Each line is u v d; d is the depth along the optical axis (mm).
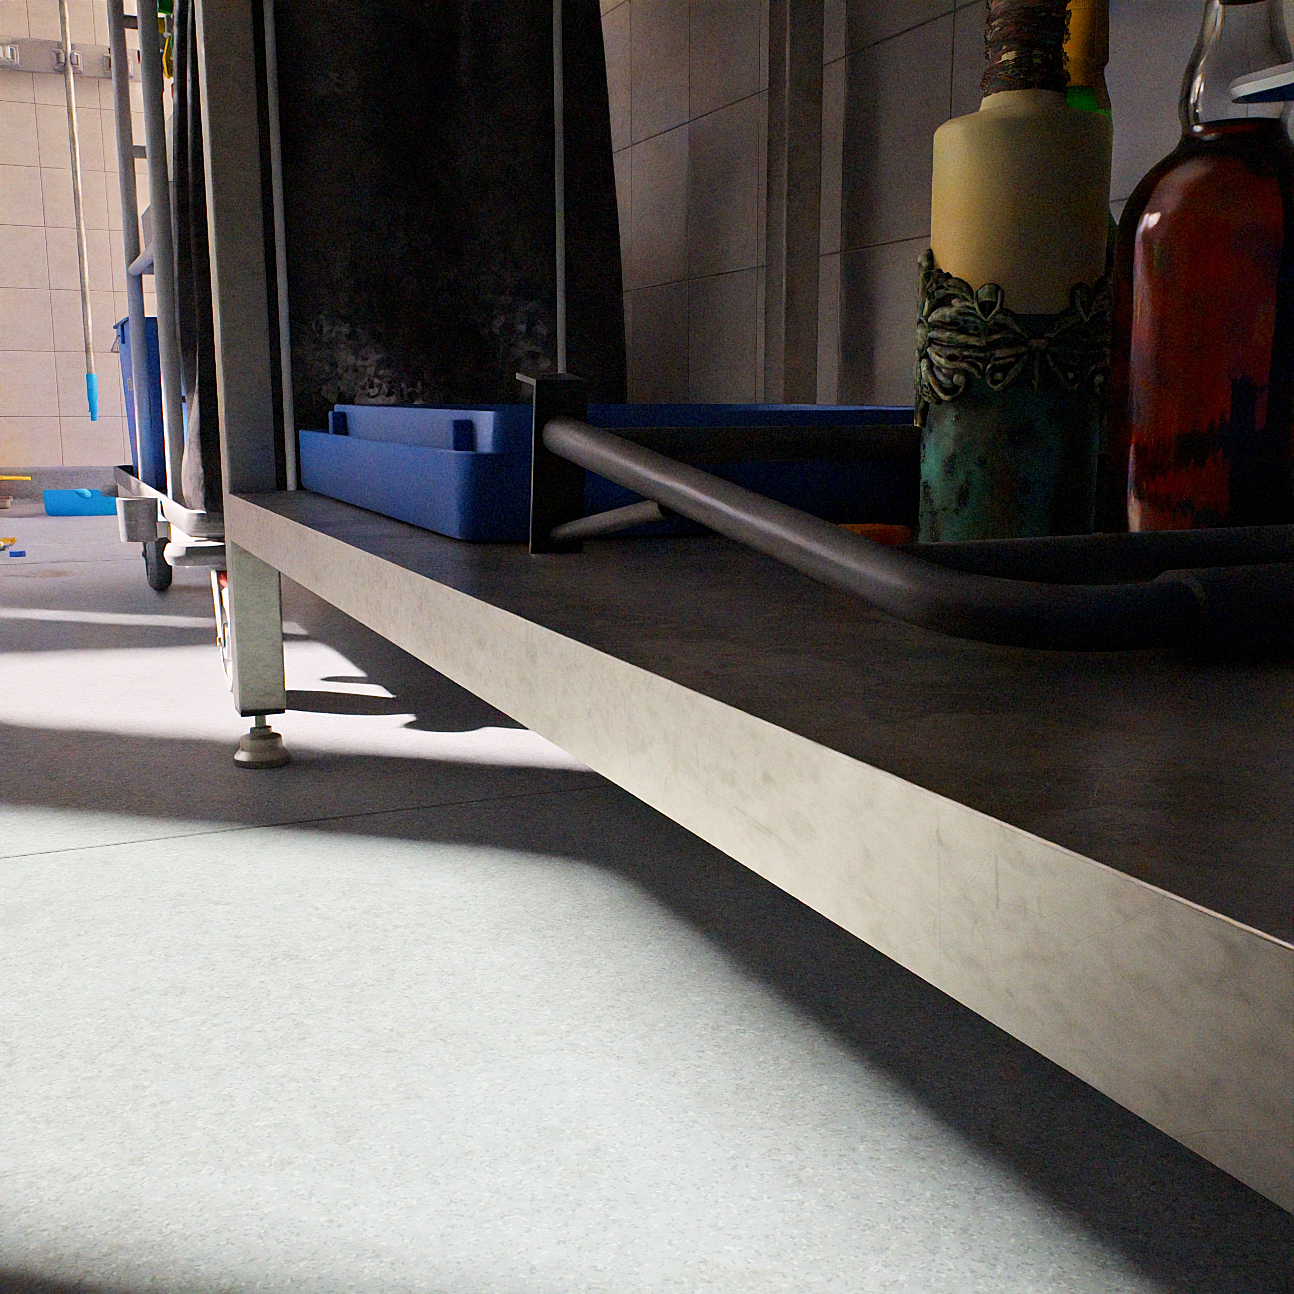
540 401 710
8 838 1059
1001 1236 554
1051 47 611
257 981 796
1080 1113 649
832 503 861
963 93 1251
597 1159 609
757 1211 570
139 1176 599
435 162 1550
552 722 494
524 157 1553
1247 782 293
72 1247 550
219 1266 537
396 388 1560
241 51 1166
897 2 1333
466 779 1217
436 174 1553
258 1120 644
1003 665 422
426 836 1059
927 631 484
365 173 1485
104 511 4024
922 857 291
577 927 875
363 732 1391
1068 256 603
